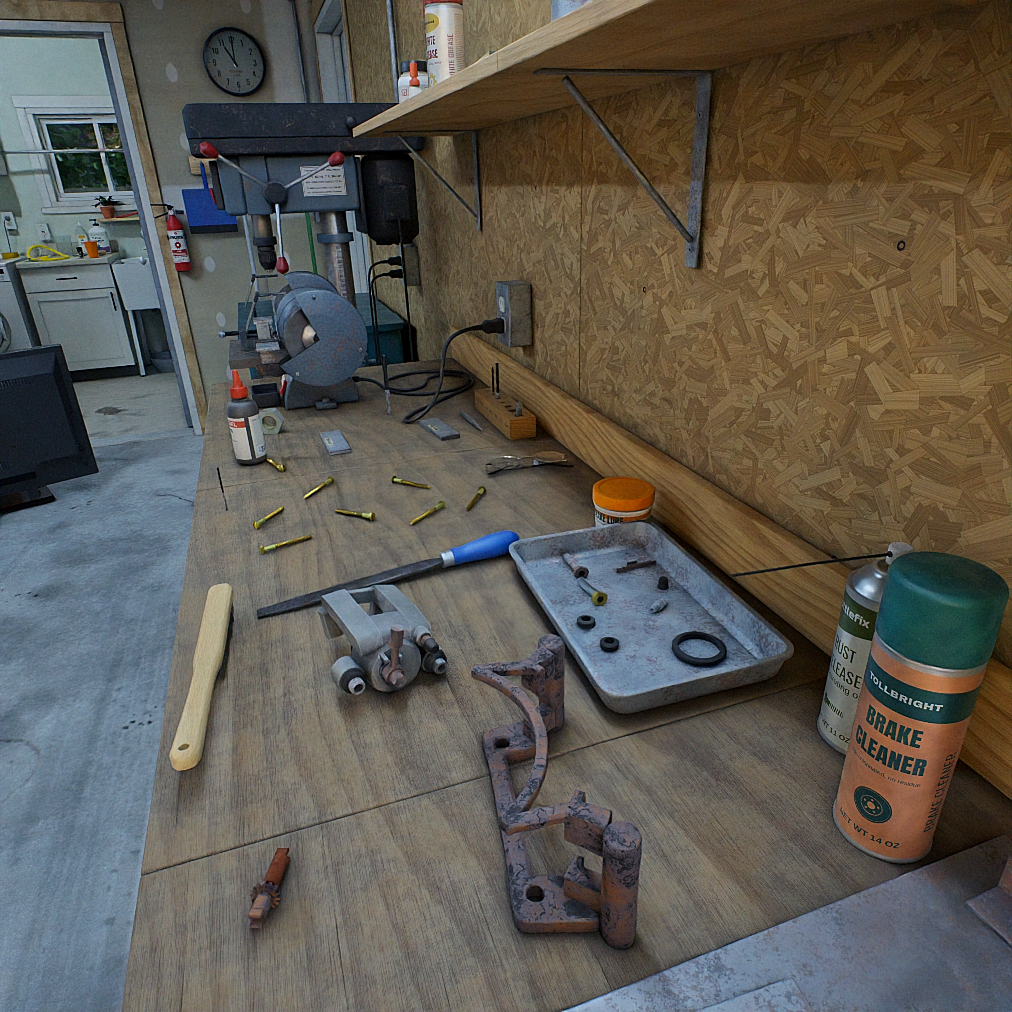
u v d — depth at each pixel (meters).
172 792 0.569
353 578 0.870
